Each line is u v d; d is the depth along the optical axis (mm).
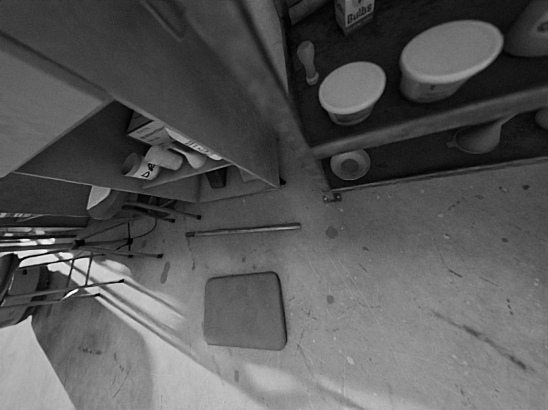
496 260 475
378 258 592
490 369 421
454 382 438
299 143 232
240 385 645
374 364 511
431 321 490
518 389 396
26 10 166
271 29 501
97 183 566
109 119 634
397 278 553
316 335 595
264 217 844
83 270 1433
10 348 1532
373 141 243
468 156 451
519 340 417
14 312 1415
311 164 308
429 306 501
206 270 889
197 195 945
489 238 495
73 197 963
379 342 522
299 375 579
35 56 167
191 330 811
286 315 657
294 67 396
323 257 668
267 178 641
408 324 508
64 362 1140
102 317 1125
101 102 211
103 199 686
